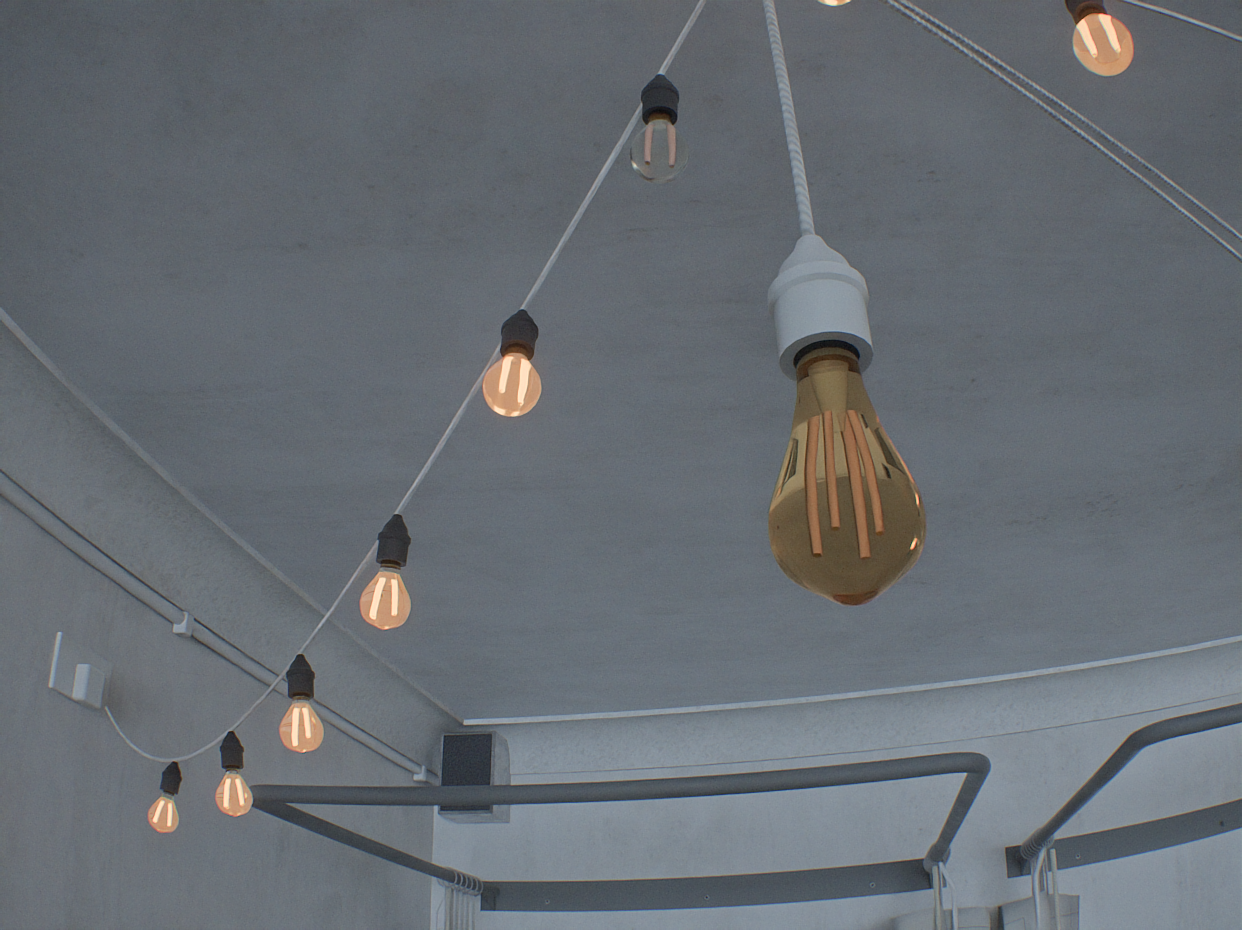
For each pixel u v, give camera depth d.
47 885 1.010
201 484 1.319
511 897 2.131
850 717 2.148
